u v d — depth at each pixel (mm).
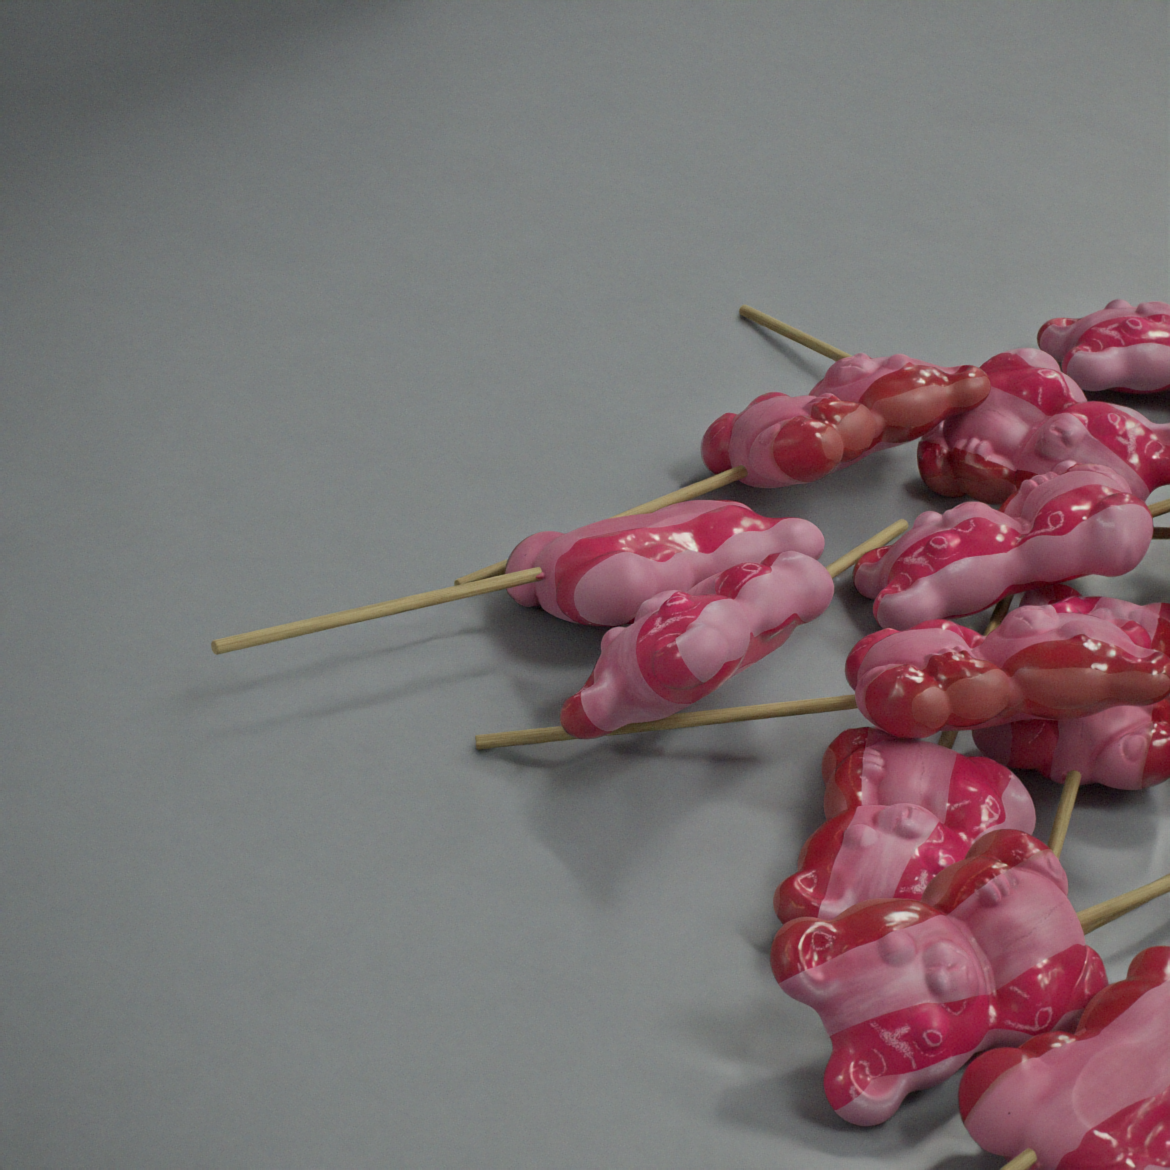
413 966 848
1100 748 938
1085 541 978
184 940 843
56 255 1128
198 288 1122
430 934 859
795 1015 852
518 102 1277
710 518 982
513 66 1304
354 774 911
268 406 1065
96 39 1274
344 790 904
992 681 908
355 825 892
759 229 1216
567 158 1242
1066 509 983
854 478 1078
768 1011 852
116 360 1076
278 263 1144
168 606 965
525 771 923
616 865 894
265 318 1111
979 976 831
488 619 982
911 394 1046
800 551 983
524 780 920
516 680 959
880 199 1251
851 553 1019
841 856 873
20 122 1207
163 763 903
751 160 1263
